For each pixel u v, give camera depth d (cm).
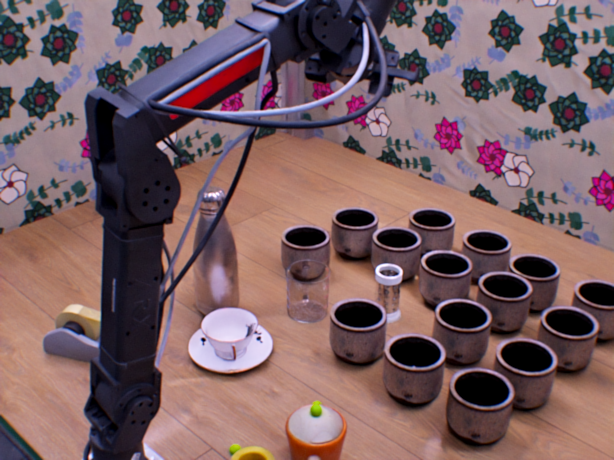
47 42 136.4
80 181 152.5
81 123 147.8
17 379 108.1
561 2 132.2
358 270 135.4
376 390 108.1
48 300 125.2
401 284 131.8
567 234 148.2
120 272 78.7
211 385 108.2
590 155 138.9
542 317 111.7
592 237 144.6
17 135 138.8
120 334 81.6
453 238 137.9
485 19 144.0
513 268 123.3
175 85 70.4
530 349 107.4
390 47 162.2
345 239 135.0
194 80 71.4
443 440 99.8
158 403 88.4
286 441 99.1
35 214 147.6
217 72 72.6
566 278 134.5
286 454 97.1
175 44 157.2
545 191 148.3
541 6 135.1
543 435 100.8
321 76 98.3
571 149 141.2
